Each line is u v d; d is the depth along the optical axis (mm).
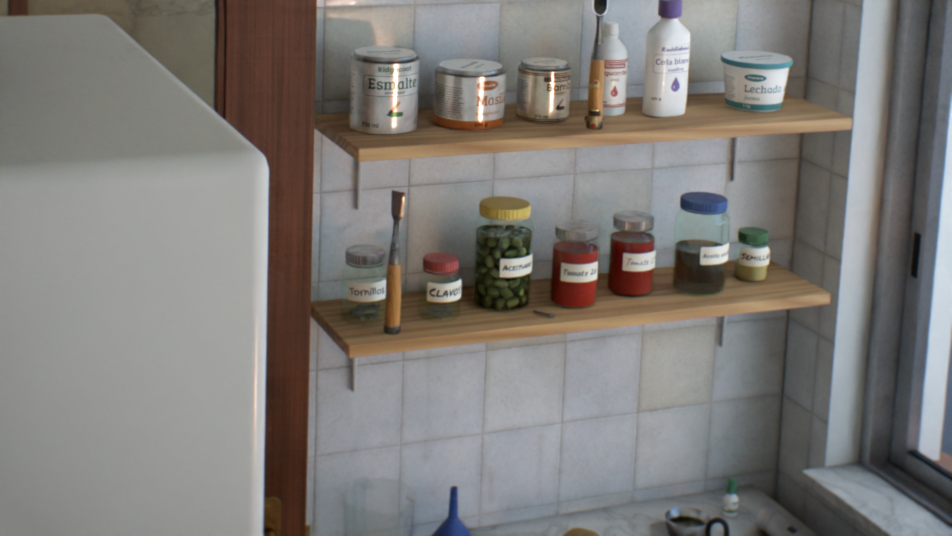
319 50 2705
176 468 930
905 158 2983
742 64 2847
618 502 3107
